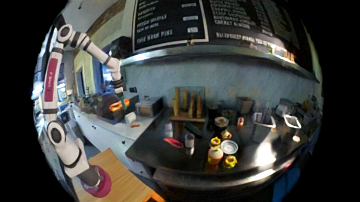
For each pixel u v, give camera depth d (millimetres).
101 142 892
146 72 1048
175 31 836
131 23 899
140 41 953
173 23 807
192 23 764
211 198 349
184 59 902
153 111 843
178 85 1002
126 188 187
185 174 333
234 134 519
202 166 339
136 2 750
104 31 1199
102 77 1911
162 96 1089
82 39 130
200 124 701
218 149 331
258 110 730
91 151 1096
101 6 761
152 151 451
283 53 503
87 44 157
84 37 134
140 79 1097
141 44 968
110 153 354
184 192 355
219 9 615
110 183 177
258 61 686
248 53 490
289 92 596
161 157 410
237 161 314
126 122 766
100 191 101
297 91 506
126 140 617
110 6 954
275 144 289
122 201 120
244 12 527
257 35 593
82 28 1049
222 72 845
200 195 337
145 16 826
